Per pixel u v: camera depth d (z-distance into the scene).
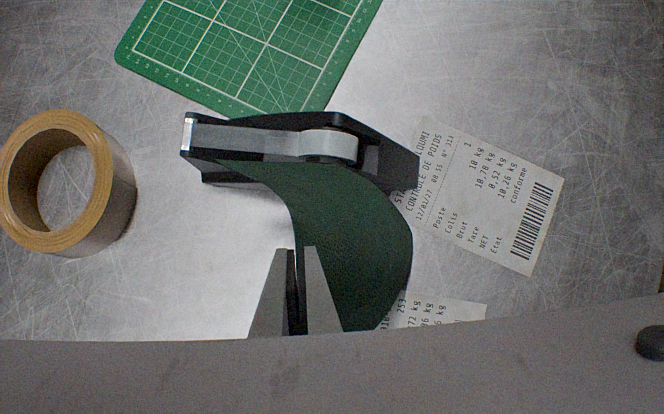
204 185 0.440
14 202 0.402
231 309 0.424
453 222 0.428
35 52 0.467
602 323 0.064
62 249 0.387
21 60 0.467
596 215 0.425
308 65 0.451
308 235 0.201
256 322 0.115
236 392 0.056
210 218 0.436
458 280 0.421
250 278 0.427
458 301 0.418
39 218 0.436
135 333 0.423
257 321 0.115
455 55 0.451
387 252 0.310
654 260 0.417
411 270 0.424
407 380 0.057
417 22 0.457
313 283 0.137
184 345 0.067
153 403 0.054
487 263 0.423
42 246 0.388
